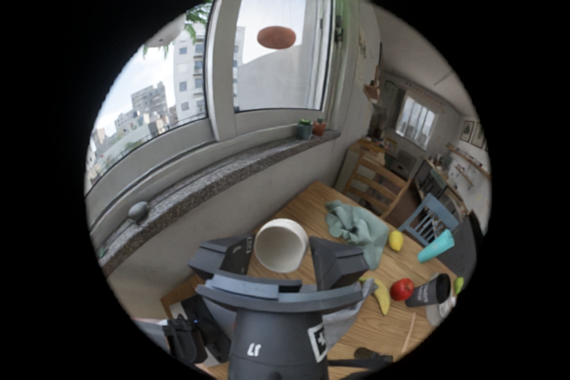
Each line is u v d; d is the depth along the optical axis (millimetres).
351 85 396
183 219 158
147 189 99
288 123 304
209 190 154
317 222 381
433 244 176
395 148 2088
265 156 219
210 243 72
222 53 85
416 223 1181
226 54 91
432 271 154
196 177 157
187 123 148
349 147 871
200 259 59
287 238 193
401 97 1303
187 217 164
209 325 94
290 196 473
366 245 283
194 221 180
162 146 124
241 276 53
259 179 281
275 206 416
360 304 132
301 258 135
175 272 162
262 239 178
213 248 68
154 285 98
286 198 453
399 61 570
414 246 274
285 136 312
